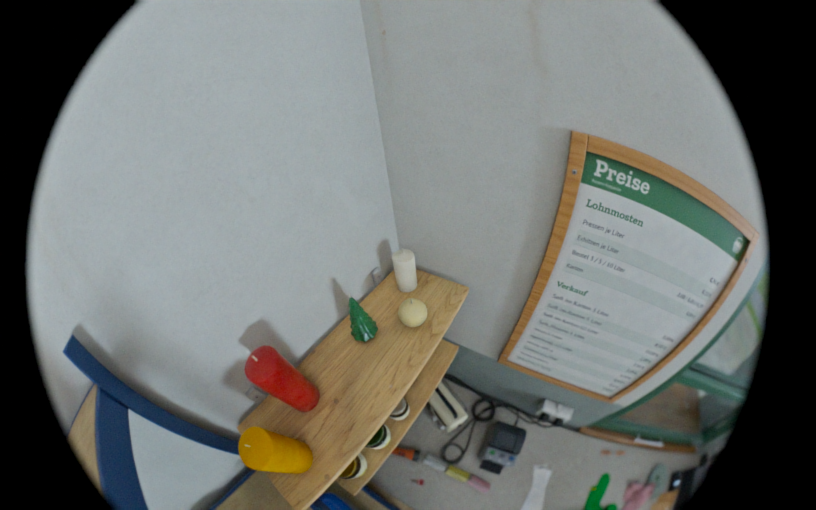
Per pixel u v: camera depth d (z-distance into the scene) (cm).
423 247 53.2
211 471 20.8
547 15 10.0
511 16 13.0
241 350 27.9
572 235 28.1
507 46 17.1
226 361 25.6
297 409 29.1
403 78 29.2
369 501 46.6
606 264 25.8
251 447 16.0
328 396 32.5
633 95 9.9
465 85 24.9
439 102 29.2
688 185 8.8
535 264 36.7
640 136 12.6
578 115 17.8
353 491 35.3
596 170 20.1
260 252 27.6
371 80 31.9
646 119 10.5
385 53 26.9
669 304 17.8
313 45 20.1
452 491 51.0
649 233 17.7
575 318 35.4
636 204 17.7
